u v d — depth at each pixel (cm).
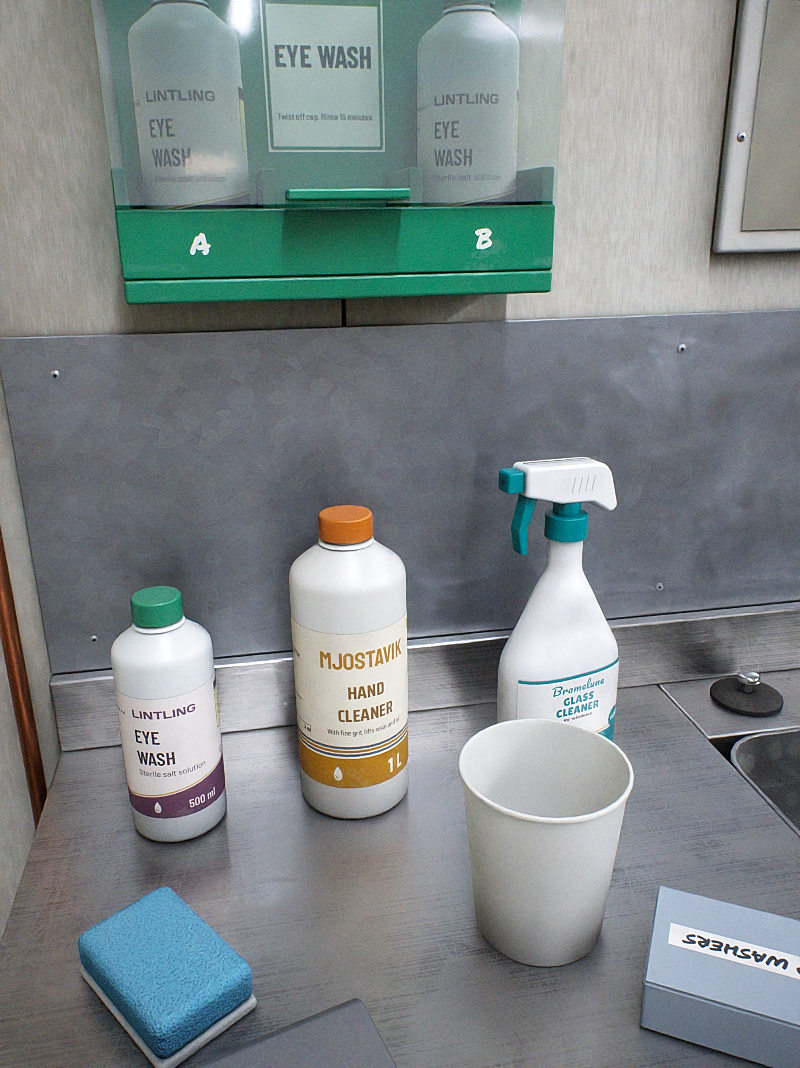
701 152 72.9
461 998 52.6
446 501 78.3
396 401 74.4
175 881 62.3
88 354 68.6
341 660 63.2
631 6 68.2
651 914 58.7
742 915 53.7
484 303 73.6
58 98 63.1
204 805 66.0
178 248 57.9
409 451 76.1
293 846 65.5
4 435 69.9
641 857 63.9
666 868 62.8
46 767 80.1
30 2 60.9
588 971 54.4
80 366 68.8
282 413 73.0
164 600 61.9
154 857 64.6
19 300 66.9
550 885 51.8
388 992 53.1
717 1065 48.4
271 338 70.8
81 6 61.6
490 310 73.9
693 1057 48.9
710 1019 48.5
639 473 81.0
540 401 76.9
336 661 63.3
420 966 54.9
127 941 52.9
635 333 76.5
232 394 71.7
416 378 74.1
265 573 77.3
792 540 86.6
